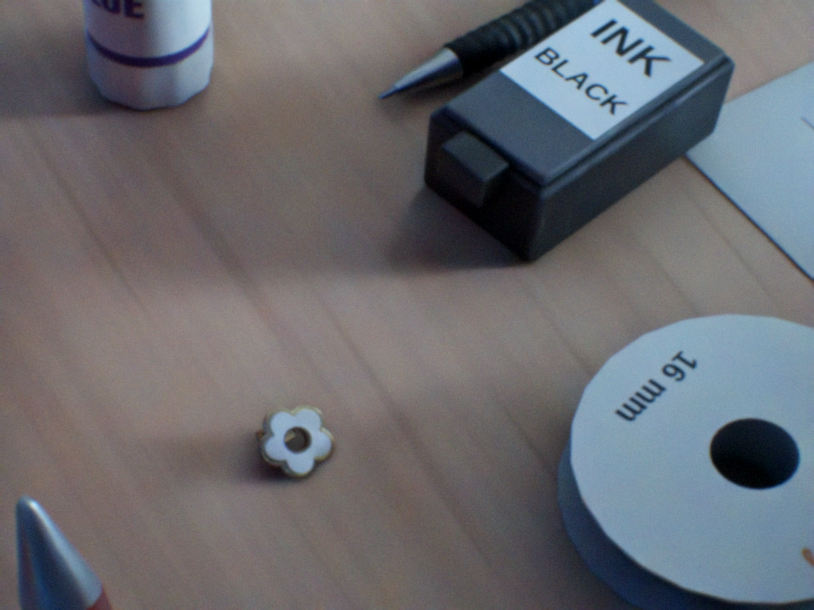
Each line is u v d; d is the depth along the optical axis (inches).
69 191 16.43
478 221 16.35
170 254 16.17
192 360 15.66
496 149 15.48
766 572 14.19
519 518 15.12
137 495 15.02
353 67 17.29
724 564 14.20
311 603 14.65
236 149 16.75
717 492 14.51
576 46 15.94
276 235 16.32
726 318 15.30
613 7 16.16
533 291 16.19
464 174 15.40
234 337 15.80
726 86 16.32
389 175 16.71
